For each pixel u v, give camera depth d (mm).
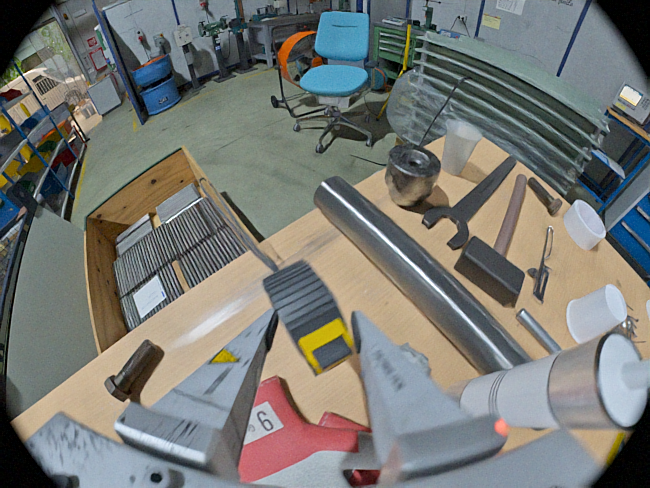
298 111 2342
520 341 244
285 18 2871
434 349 255
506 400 114
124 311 915
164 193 1350
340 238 348
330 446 172
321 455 166
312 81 1593
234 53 3427
